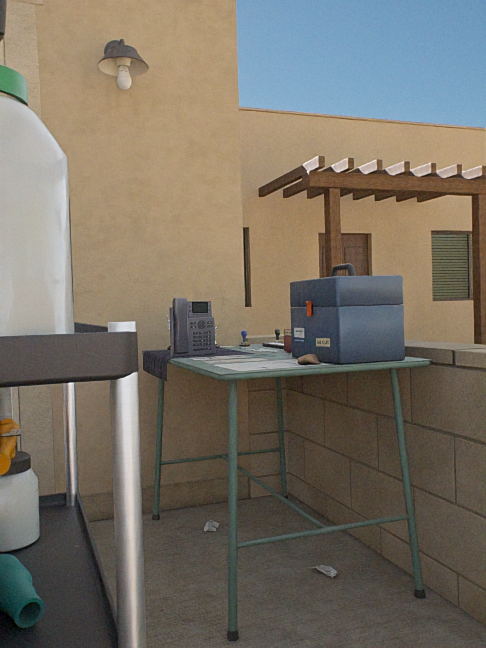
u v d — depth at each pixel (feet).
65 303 1.997
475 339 28.994
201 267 8.968
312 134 32.053
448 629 5.413
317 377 8.462
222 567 6.817
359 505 7.519
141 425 8.695
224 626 5.563
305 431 8.886
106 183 8.484
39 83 8.167
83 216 8.383
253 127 30.917
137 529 1.747
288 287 31.698
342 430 7.843
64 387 3.983
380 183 26.527
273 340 8.934
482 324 28.627
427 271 34.636
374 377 7.073
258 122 31.006
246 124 30.786
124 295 8.588
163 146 8.752
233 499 5.400
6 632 2.446
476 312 28.864
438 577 6.116
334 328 5.622
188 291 8.905
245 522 8.212
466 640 5.234
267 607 5.887
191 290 8.921
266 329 31.306
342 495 7.912
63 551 3.245
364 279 5.651
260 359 6.373
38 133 1.902
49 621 2.519
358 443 7.479
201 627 5.558
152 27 8.677
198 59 8.913
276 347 8.078
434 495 6.138
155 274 8.735
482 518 5.492
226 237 9.095
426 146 34.495
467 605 5.722
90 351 1.679
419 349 6.230
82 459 8.421
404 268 34.110
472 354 5.500
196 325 7.250
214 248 9.033
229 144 9.092
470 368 5.570
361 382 7.350
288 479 9.497
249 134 30.848
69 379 1.665
